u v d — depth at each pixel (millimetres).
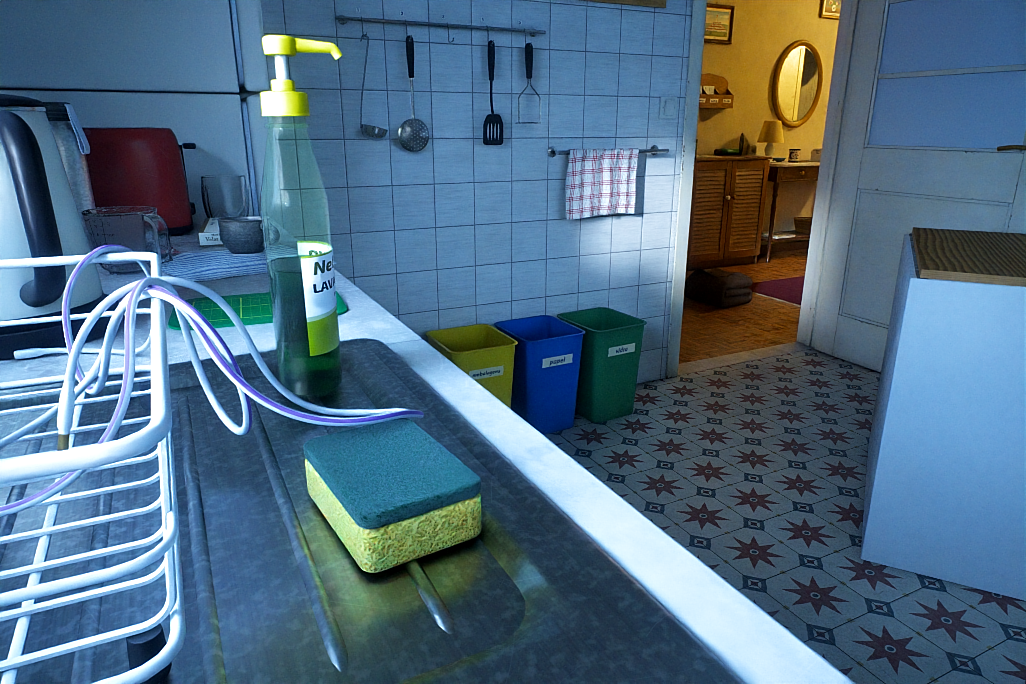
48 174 621
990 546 1654
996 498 1620
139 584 277
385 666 267
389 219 2322
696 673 255
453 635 283
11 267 469
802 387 2996
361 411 493
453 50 2266
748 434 2540
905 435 1676
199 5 1387
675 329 3032
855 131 3104
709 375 3136
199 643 279
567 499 379
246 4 1424
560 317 2663
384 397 515
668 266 2932
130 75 1366
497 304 2602
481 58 2316
